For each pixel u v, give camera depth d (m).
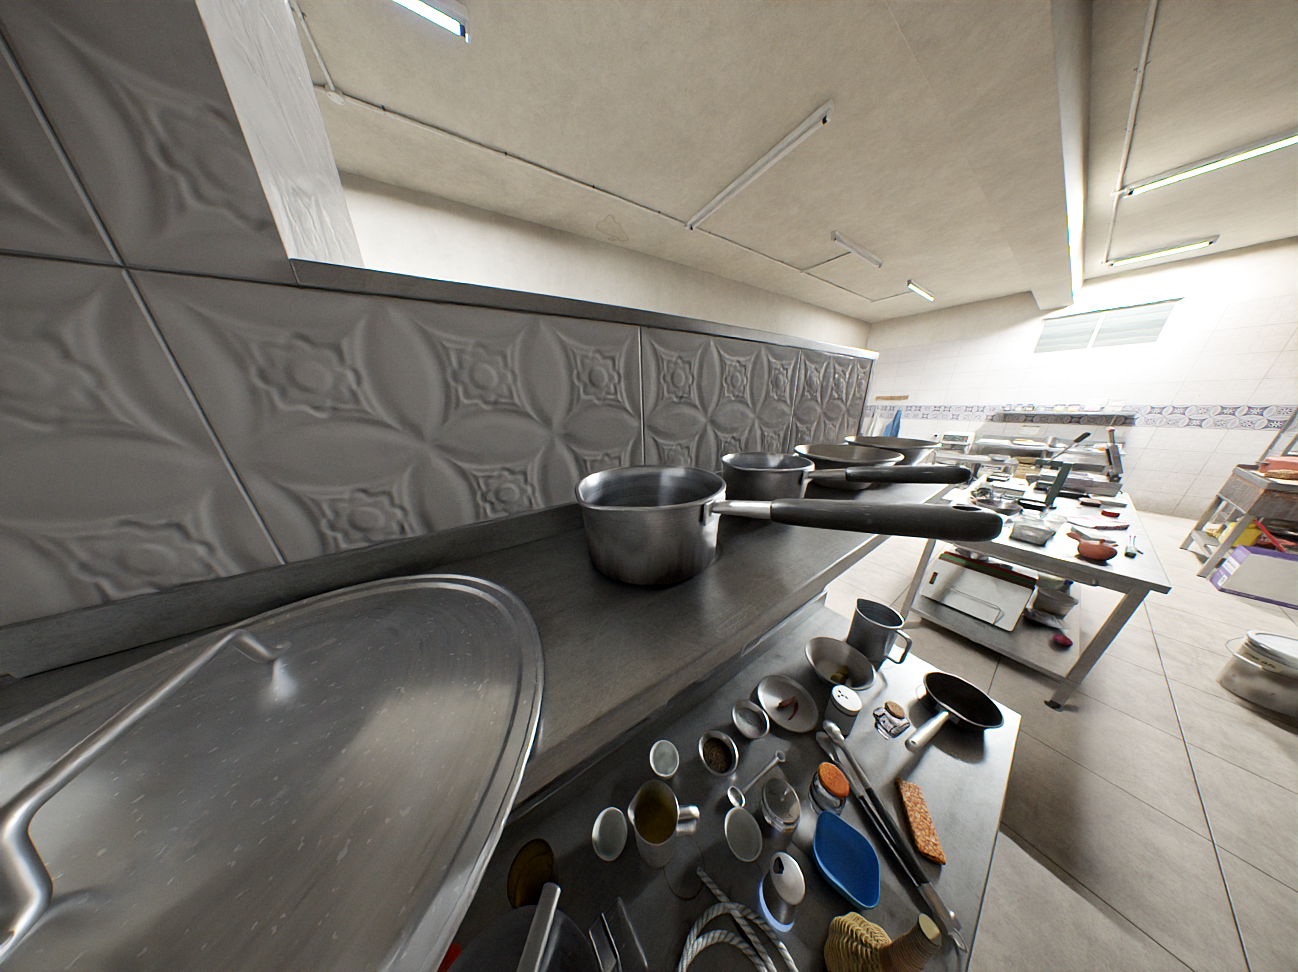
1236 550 2.159
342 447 0.268
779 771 0.612
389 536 0.308
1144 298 3.407
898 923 0.419
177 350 0.202
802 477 0.409
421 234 2.005
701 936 0.411
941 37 0.931
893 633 0.813
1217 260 3.012
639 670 0.195
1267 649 1.338
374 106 1.356
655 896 0.455
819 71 1.288
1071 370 3.966
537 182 1.915
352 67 1.198
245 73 0.209
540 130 1.541
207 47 0.176
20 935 0.079
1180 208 2.272
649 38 1.153
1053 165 1.472
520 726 0.155
